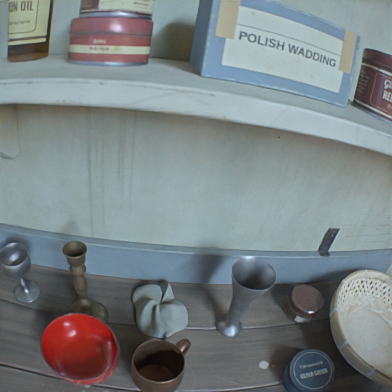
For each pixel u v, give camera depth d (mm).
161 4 332
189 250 540
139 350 352
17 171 448
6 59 313
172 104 191
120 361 395
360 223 558
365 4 322
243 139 444
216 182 482
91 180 467
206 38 227
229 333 469
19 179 457
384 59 256
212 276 572
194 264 550
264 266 440
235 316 454
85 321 401
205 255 539
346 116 220
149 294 509
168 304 475
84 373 340
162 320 466
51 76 181
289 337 475
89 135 426
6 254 434
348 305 540
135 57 253
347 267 602
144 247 528
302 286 546
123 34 231
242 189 492
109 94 184
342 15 335
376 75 273
